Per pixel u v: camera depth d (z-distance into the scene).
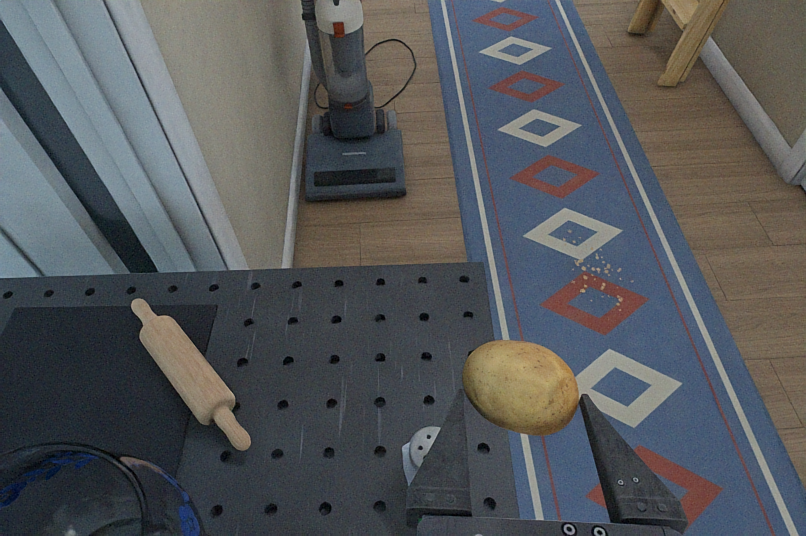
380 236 1.694
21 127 0.781
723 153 1.871
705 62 2.185
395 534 0.511
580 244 1.643
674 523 0.291
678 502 0.298
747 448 1.261
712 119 1.982
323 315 0.661
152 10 0.773
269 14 1.560
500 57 2.256
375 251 1.658
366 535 0.512
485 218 1.719
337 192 1.760
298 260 1.647
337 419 0.581
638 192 1.765
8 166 0.808
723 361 1.395
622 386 1.363
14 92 0.922
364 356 0.626
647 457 1.256
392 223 1.725
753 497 1.197
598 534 0.277
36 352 0.639
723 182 1.787
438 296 0.673
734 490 1.207
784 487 1.207
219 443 0.570
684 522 0.290
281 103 1.664
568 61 2.223
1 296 0.694
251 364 0.624
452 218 1.730
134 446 0.567
